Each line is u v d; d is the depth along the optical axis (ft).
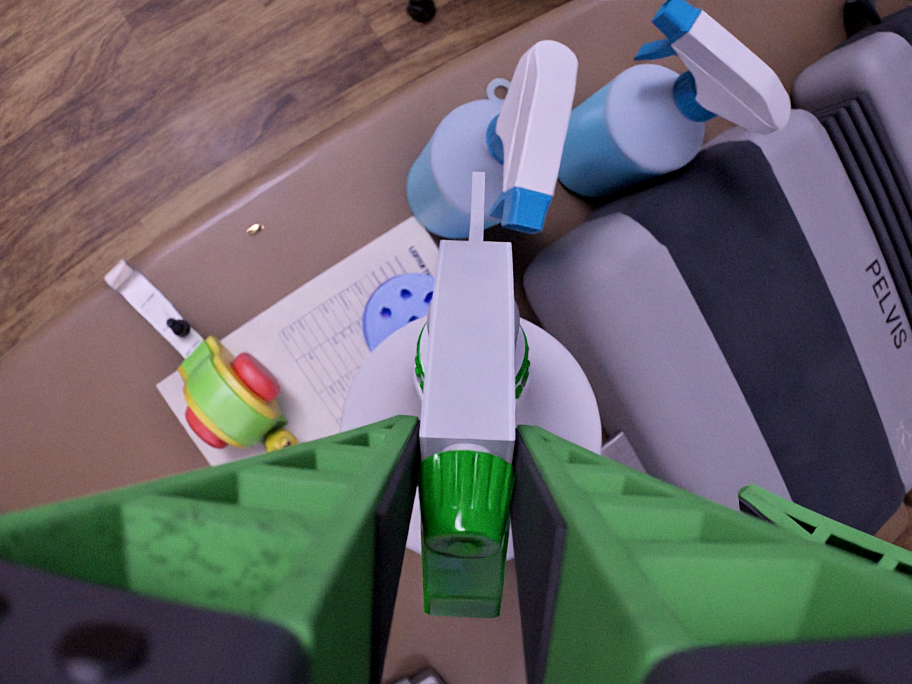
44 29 3.434
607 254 1.268
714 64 0.972
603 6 1.654
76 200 3.581
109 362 1.430
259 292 1.503
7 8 3.355
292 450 0.246
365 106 3.952
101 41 3.537
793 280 1.346
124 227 3.665
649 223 1.283
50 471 1.405
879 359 1.435
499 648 1.689
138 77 3.617
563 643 0.174
